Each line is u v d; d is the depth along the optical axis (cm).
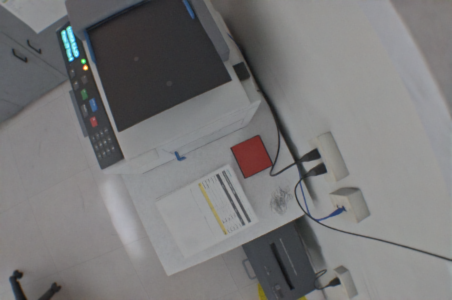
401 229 50.3
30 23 102.8
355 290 93.2
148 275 161.0
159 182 96.1
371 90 43.4
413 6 9.2
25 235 162.4
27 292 158.9
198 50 57.0
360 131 52.6
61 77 157.8
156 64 56.9
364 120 49.5
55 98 170.1
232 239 94.6
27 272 160.2
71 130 168.3
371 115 46.6
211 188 94.4
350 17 39.5
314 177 92.6
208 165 96.6
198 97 61.7
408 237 48.6
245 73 63.4
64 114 169.1
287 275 117.2
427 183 38.0
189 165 96.6
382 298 71.8
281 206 95.5
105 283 160.3
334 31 45.7
